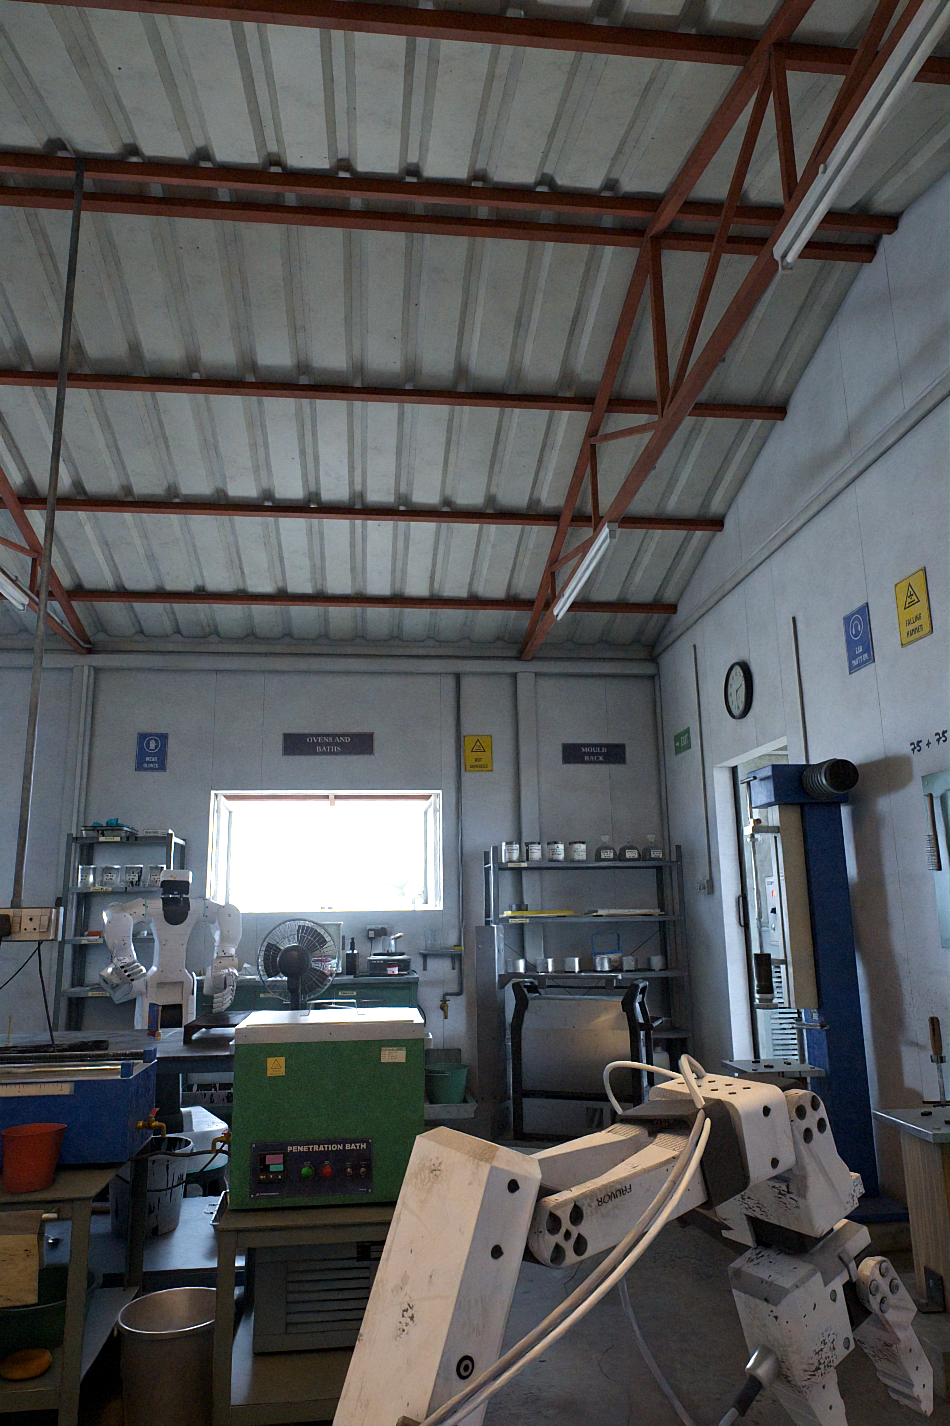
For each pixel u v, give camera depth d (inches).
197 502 200.56
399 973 220.54
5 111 119.80
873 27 79.72
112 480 193.37
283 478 194.80
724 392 178.45
